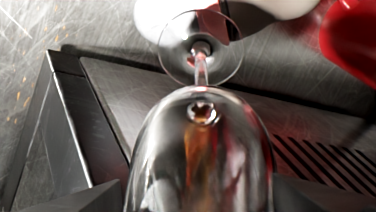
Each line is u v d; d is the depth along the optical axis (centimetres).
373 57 36.4
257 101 42.2
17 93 43.3
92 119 29.8
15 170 42.2
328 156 34.4
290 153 33.0
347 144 38.1
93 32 41.6
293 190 11.5
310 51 44.6
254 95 43.6
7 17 40.2
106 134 28.4
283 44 44.0
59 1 40.1
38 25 40.8
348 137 39.9
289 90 46.3
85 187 23.7
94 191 13.6
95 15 40.9
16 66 42.2
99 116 30.5
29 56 41.9
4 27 40.6
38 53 41.9
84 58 40.3
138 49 42.7
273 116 39.6
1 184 47.5
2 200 45.4
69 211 11.5
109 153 26.4
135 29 41.8
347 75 46.3
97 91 34.7
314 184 11.5
